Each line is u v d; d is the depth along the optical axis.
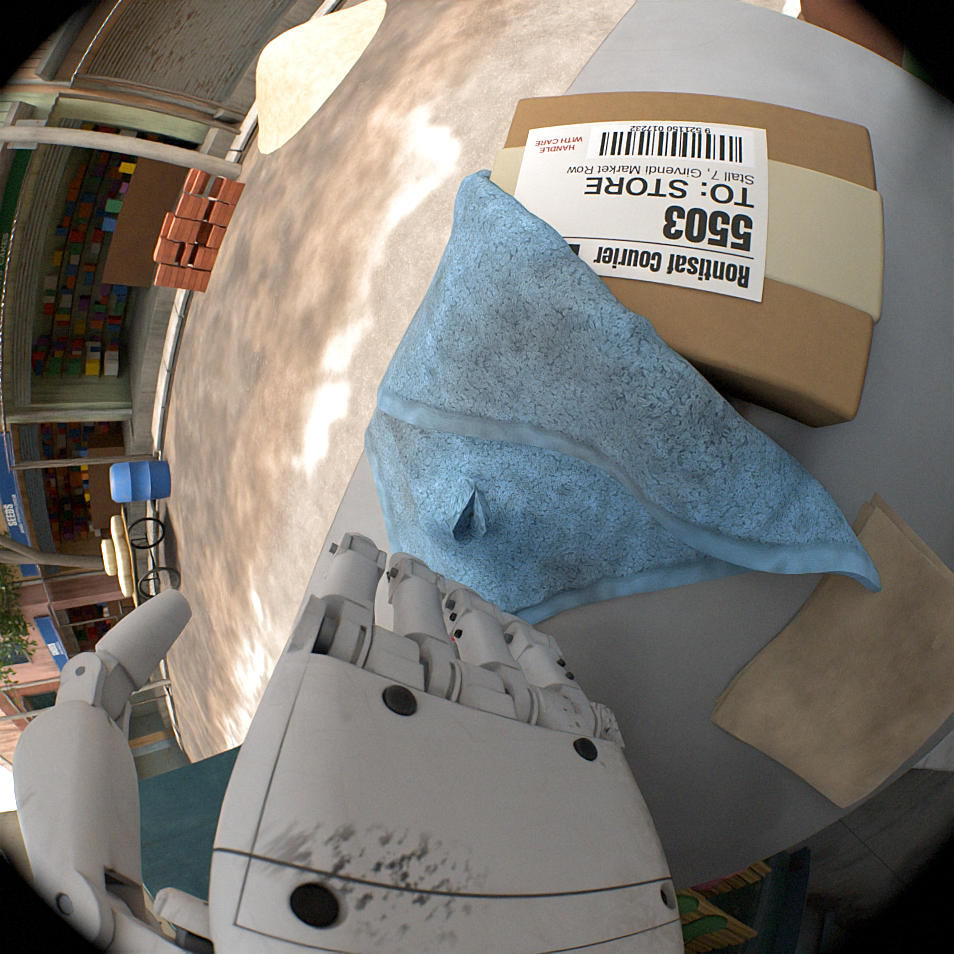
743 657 0.146
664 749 0.166
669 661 0.167
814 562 0.102
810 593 0.128
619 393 0.113
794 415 0.122
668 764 0.164
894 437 0.103
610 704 0.186
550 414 0.149
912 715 0.080
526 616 0.191
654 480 0.121
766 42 0.089
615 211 0.112
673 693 0.166
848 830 0.472
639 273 0.110
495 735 0.060
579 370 0.123
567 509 0.179
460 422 0.171
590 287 0.105
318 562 0.334
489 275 0.127
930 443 0.091
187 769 0.463
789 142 0.072
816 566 0.101
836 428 0.120
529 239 0.114
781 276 0.085
